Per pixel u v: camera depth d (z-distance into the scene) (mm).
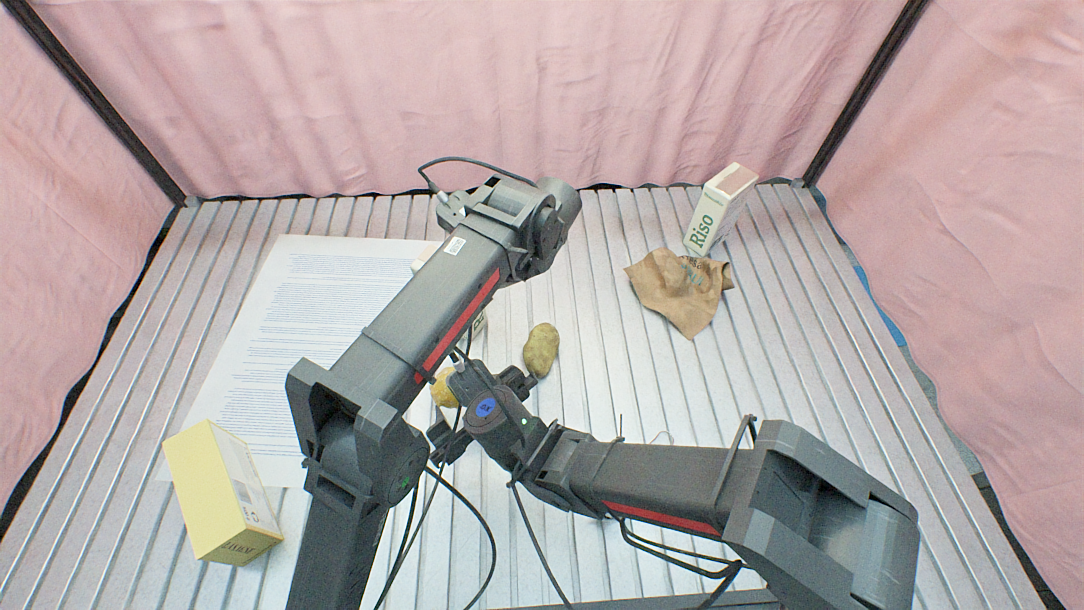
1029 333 646
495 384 541
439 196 544
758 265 948
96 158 835
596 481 397
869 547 269
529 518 669
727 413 765
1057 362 599
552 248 481
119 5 714
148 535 648
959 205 721
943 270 762
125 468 709
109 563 630
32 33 712
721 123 951
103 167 848
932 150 778
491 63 830
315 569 386
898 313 858
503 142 974
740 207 905
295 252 946
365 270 923
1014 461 672
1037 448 641
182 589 613
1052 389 609
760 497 274
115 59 783
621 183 1073
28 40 722
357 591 414
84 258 795
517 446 469
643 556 644
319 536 378
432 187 542
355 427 305
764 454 285
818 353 833
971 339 725
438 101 873
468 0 742
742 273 935
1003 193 658
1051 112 594
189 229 988
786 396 784
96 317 820
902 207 842
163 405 757
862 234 942
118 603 603
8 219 682
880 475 712
